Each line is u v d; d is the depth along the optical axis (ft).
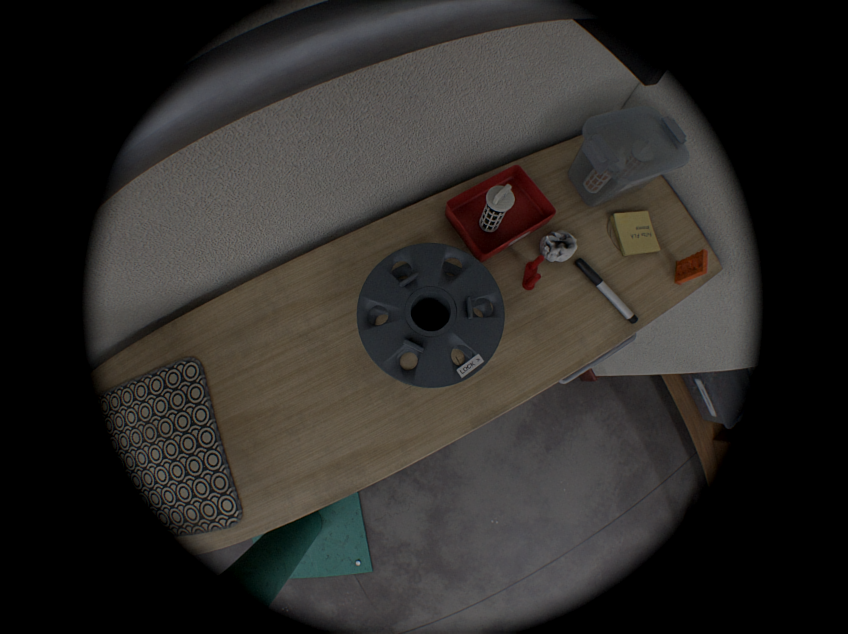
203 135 0.254
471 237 1.604
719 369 1.969
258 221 1.312
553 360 1.466
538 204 1.633
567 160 1.745
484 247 1.591
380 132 1.190
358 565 3.499
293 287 1.539
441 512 3.715
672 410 4.022
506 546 3.609
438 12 0.244
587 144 1.366
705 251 1.400
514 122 1.532
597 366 3.657
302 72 0.241
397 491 3.772
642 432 3.954
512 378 1.445
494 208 1.364
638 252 1.583
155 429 1.345
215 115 0.236
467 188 1.685
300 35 0.219
